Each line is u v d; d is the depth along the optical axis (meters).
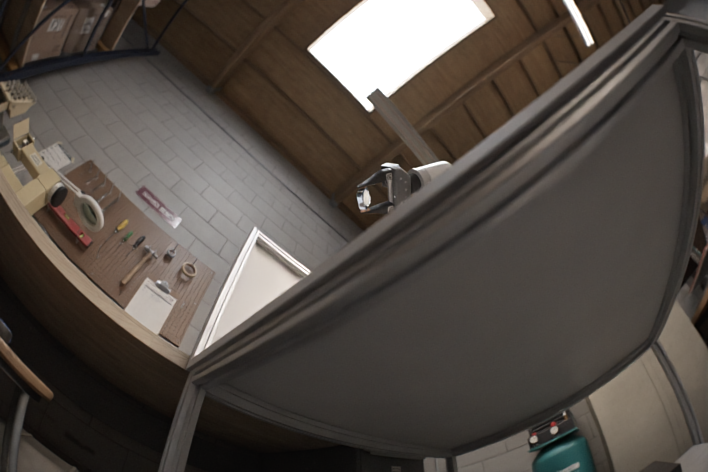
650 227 0.292
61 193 0.607
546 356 0.484
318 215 3.459
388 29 3.146
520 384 0.559
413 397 0.539
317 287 0.341
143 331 0.508
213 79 2.971
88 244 0.958
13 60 0.503
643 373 0.657
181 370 0.544
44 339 0.550
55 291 0.427
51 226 0.818
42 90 0.914
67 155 1.059
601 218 0.284
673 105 0.170
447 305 0.363
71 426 0.457
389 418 0.620
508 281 0.341
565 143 0.195
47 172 0.556
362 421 0.630
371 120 3.572
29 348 0.458
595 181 0.255
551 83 3.142
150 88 2.114
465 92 3.101
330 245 3.254
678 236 0.302
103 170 1.298
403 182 0.673
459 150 3.859
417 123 3.598
